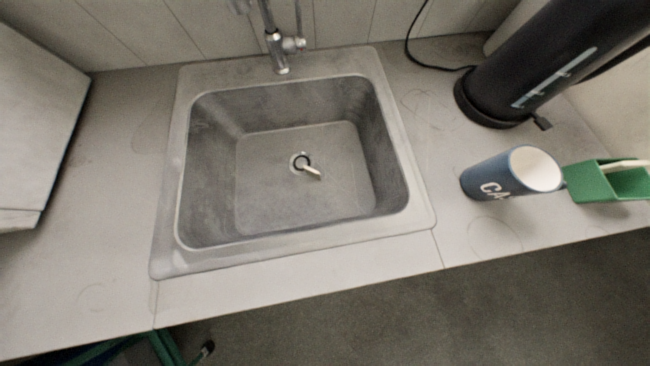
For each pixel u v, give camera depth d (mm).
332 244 281
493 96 324
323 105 486
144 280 263
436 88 399
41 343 237
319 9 357
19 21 299
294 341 958
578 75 254
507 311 1020
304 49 361
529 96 294
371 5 366
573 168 312
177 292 259
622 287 1071
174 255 273
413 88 398
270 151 526
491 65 315
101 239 281
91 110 364
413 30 431
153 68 405
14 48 278
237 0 146
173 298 256
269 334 966
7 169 255
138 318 248
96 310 250
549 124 321
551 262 1112
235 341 954
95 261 271
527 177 268
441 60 429
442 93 394
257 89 401
